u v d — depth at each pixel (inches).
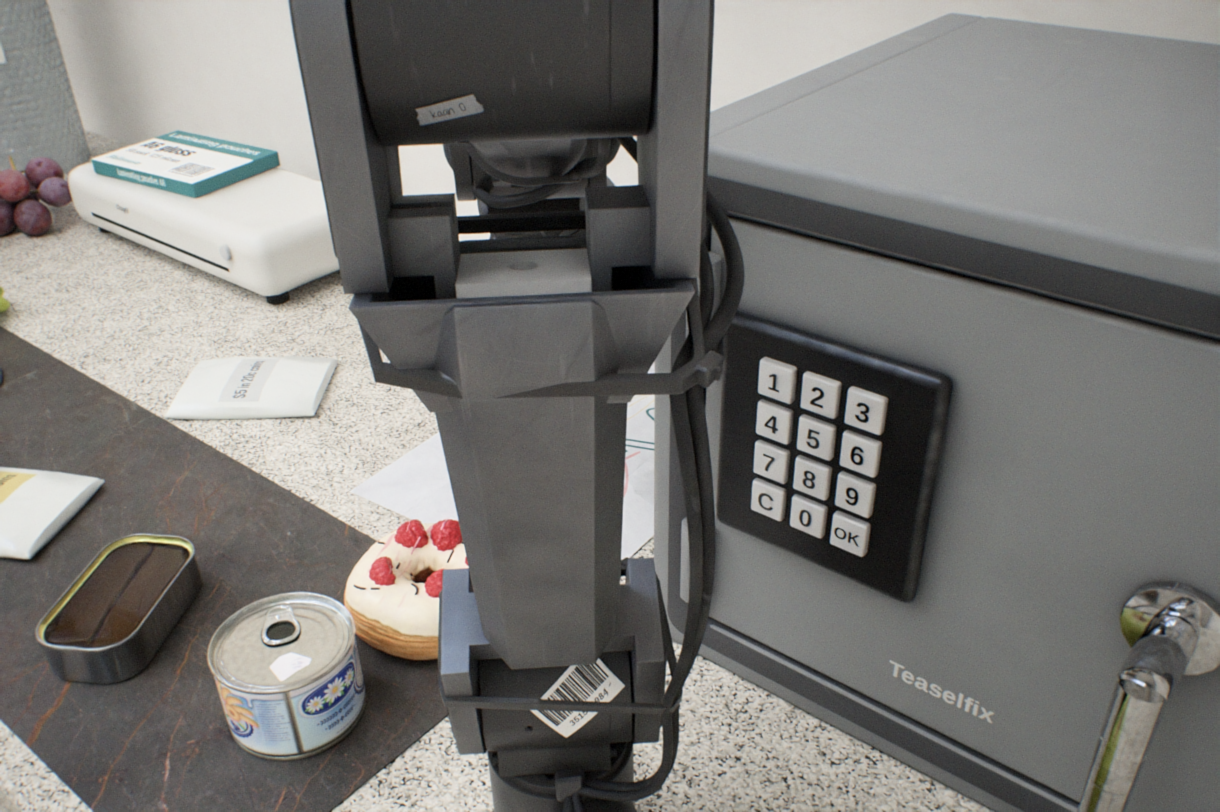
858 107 20.05
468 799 21.63
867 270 17.61
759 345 19.23
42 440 33.28
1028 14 26.94
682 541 22.71
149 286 42.88
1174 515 16.10
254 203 42.00
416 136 9.25
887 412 18.10
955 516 18.62
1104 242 14.95
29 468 31.98
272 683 21.67
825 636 21.94
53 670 24.56
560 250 10.87
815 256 18.13
